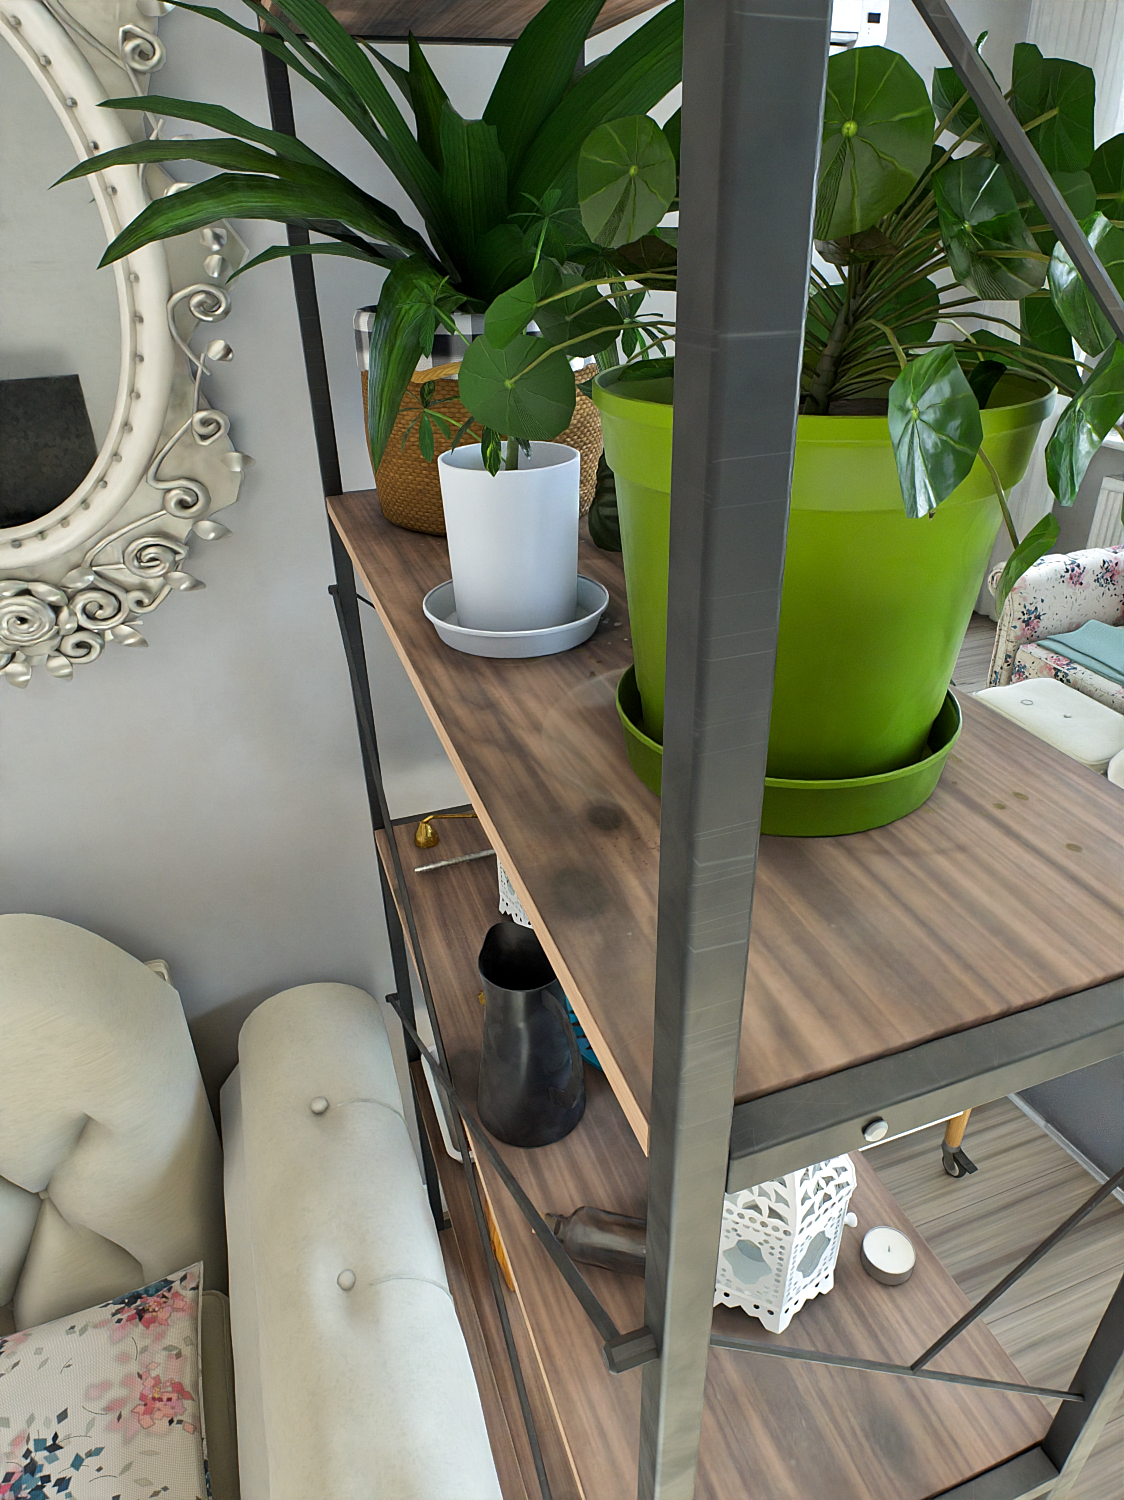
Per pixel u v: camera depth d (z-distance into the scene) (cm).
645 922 39.3
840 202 31.1
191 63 89.3
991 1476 58.4
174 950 133.6
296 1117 119.9
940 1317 67.1
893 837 44.1
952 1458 59.2
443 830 123.4
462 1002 96.1
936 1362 64.4
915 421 28.8
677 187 43.9
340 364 106.2
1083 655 283.7
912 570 37.7
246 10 88.9
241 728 121.9
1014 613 296.0
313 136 95.4
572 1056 70.8
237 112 92.3
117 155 74.6
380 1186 110.4
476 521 60.1
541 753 51.9
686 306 18.0
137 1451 95.0
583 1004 35.6
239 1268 115.3
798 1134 30.2
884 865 42.3
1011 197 33.6
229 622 115.2
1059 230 19.5
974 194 33.1
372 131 75.0
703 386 18.0
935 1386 63.0
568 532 62.2
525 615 63.0
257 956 138.8
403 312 66.9
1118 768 234.0
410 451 83.6
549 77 66.9
